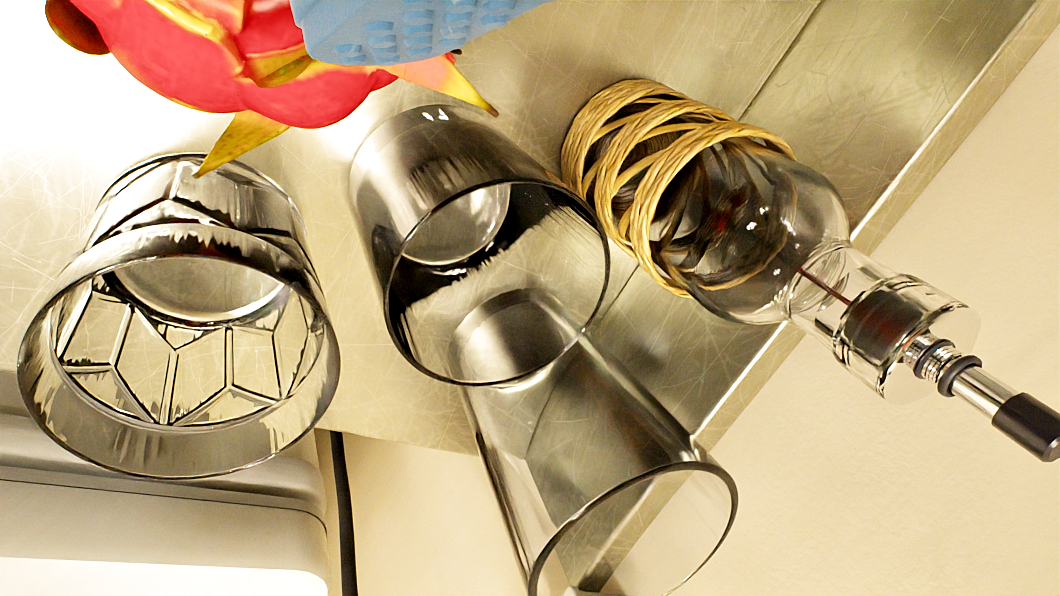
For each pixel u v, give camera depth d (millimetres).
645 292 351
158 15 126
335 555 639
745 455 309
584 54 280
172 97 149
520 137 290
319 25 61
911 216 280
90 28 149
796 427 293
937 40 260
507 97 277
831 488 272
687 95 312
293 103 150
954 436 241
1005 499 223
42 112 216
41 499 326
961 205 265
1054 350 225
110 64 216
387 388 337
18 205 228
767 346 282
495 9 56
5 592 304
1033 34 240
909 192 262
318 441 772
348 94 156
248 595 369
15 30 202
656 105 265
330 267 287
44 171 225
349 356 317
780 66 323
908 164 255
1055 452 148
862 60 286
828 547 265
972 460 234
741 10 299
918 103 258
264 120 177
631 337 350
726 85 318
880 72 277
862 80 283
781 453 295
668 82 304
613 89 289
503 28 261
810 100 302
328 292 294
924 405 253
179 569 341
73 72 213
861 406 272
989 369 239
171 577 340
